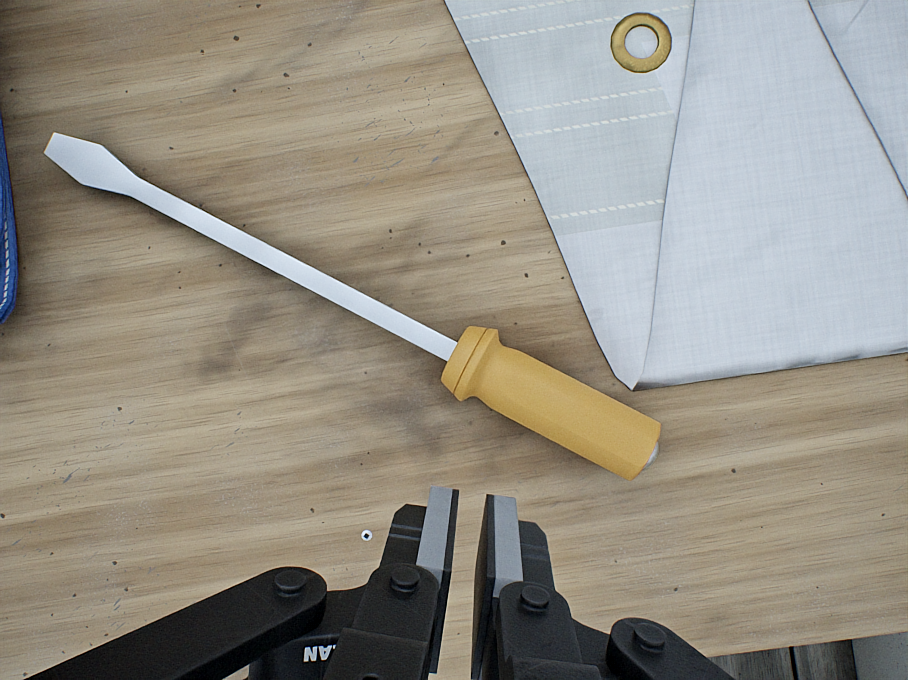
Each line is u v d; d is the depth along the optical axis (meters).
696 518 0.320
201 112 0.329
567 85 0.321
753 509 0.319
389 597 0.111
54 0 0.332
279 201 0.328
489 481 0.324
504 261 0.323
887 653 0.975
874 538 0.317
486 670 0.118
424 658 0.092
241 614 0.103
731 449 0.319
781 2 0.316
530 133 0.322
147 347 0.330
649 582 0.321
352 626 0.103
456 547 0.324
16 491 0.333
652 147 0.320
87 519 0.331
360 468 0.326
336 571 0.327
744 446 0.319
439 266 0.325
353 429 0.326
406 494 0.325
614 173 0.320
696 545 0.320
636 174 0.320
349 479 0.326
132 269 0.330
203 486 0.329
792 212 0.315
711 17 0.317
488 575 0.123
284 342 0.328
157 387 0.330
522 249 0.323
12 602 0.333
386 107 0.326
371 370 0.326
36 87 0.332
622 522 0.321
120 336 0.331
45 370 0.332
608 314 0.320
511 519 0.145
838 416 0.317
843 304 0.315
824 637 0.318
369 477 0.326
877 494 0.317
